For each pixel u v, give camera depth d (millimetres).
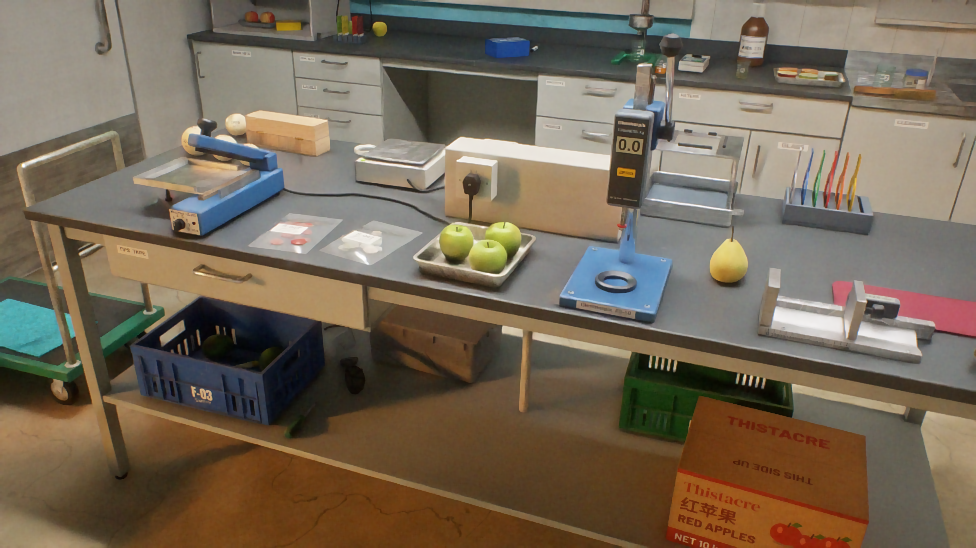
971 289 1534
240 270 1700
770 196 3345
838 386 1334
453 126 4359
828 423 2027
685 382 2160
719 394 1845
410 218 1814
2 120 3093
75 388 2484
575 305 1427
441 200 1924
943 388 1231
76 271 1921
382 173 1987
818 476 1544
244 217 1800
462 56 3627
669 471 1846
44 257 2240
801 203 1818
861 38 3489
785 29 3582
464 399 2093
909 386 1249
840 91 3108
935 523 1707
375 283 1545
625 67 3464
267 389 1919
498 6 3964
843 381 1327
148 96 3919
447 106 4321
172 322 2128
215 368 1927
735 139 1859
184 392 2014
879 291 1510
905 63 3457
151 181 1769
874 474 1850
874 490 1799
